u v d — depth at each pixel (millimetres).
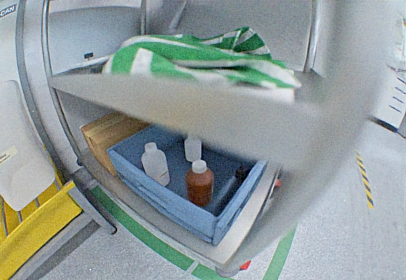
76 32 330
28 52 206
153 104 84
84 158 500
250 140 65
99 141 370
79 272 269
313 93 153
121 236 438
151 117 91
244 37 276
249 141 66
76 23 307
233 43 254
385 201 503
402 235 279
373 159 834
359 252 329
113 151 354
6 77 161
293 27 341
